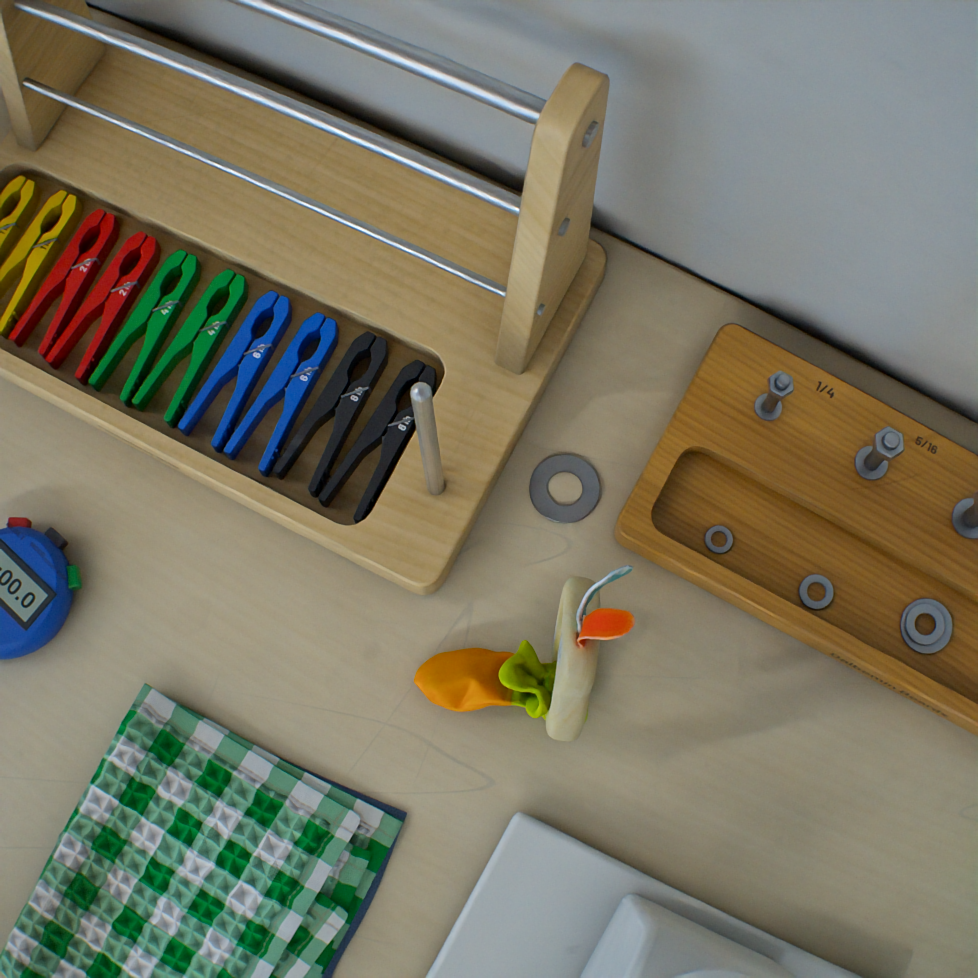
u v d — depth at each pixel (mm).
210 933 606
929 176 521
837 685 652
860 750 644
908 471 657
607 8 527
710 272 698
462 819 635
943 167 510
